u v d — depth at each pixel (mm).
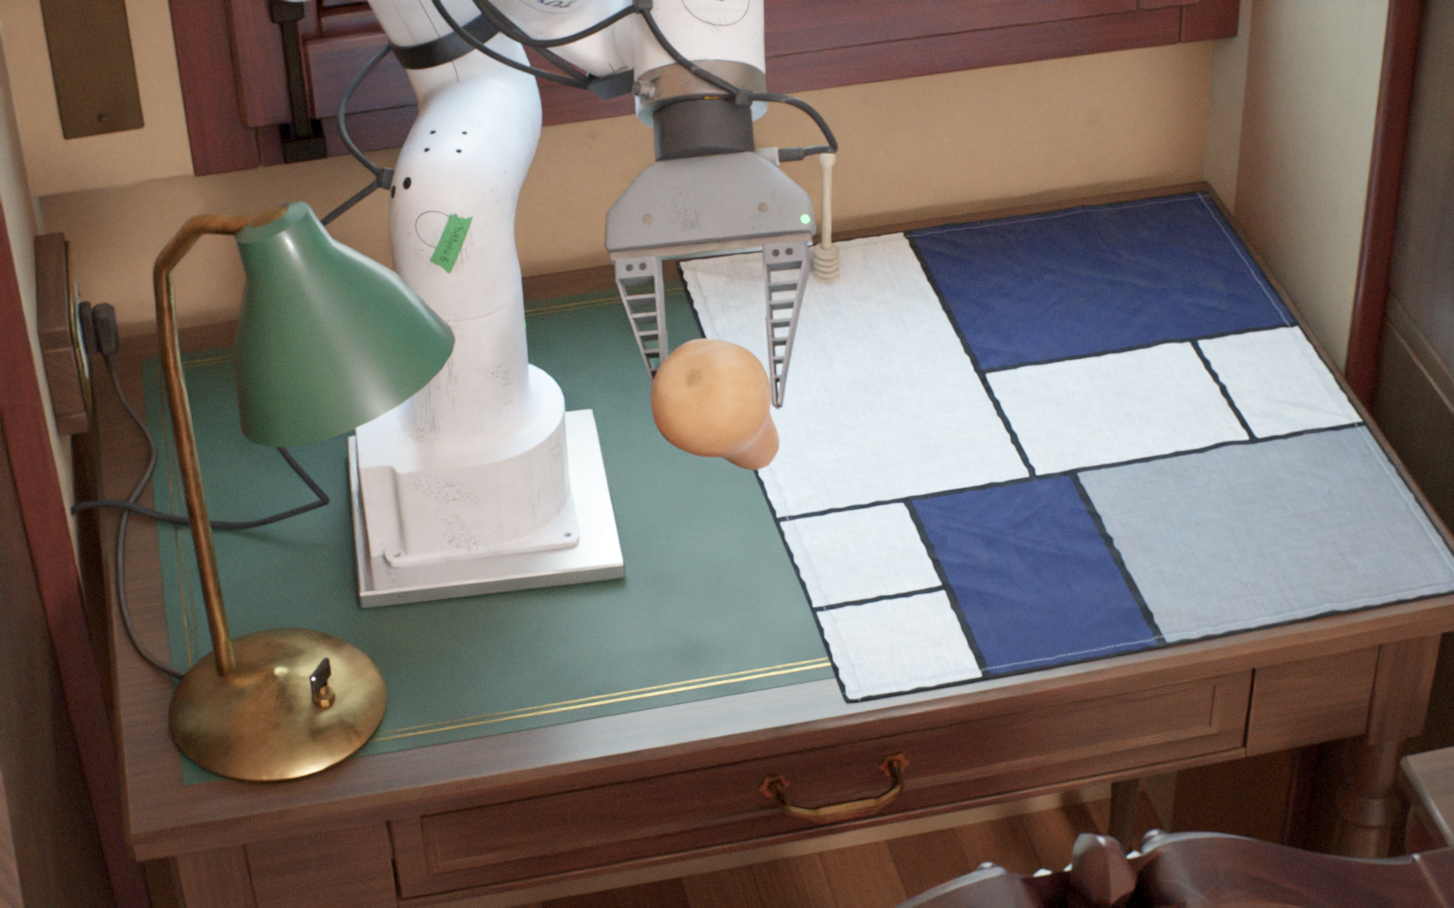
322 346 1486
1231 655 1772
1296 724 1866
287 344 1489
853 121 2194
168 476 1944
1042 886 1219
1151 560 1841
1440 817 1684
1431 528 1860
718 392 1540
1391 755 1903
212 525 1892
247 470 1947
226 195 2107
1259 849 1235
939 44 2110
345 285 1497
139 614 1825
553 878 1794
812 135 2193
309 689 1724
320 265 1496
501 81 1784
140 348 2072
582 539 1854
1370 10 1906
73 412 1908
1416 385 1982
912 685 1750
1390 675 1854
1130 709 1820
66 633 1930
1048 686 1752
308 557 1868
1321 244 2067
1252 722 1854
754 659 1774
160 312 1569
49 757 1789
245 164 2038
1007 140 2237
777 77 2096
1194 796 2580
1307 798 2326
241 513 1908
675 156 1610
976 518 1881
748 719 1730
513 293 1771
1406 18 1873
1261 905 1202
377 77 2003
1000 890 1205
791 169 2208
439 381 1788
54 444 1869
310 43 1982
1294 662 1829
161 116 1998
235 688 1726
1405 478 1906
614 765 1707
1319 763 2295
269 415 1505
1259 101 2145
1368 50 1921
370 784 1691
